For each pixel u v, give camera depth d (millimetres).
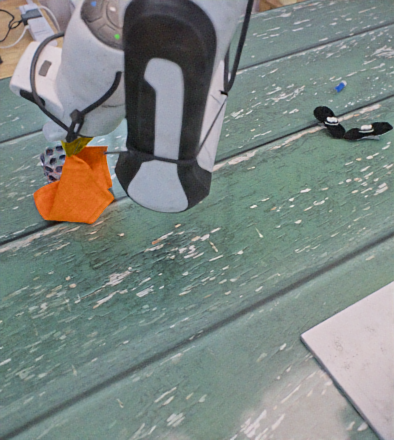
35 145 887
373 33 1218
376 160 804
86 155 709
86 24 353
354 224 688
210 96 420
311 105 954
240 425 477
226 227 696
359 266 628
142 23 245
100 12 353
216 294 603
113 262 653
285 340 548
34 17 1280
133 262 651
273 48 1174
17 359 545
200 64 262
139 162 367
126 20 252
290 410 486
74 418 489
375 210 709
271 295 598
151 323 574
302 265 633
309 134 874
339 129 857
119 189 775
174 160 348
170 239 682
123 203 748
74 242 686
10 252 676
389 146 833
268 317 573
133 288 616
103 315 586
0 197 773
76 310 594
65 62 400
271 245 664
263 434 469
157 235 689
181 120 309
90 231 702
